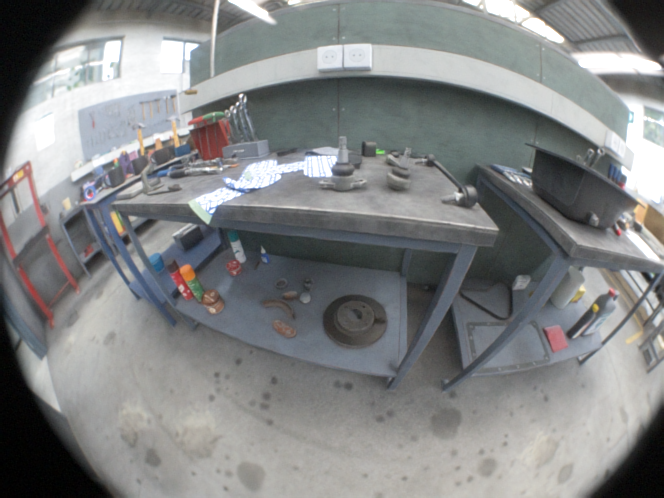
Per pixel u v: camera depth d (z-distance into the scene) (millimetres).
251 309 807
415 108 633
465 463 355
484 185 676
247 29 493
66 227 721
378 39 500
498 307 786
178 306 756
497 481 221
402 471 385
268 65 531
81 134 661
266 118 744
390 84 599
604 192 196
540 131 524
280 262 1088
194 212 321
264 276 989
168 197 358
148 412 380
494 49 404
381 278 994
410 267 1043
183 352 739
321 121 725
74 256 863
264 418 563
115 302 854
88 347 434
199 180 455
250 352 826
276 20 472
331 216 272
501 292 864
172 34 1254
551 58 309
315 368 792
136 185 513
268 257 1072
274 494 275
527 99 417
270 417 572
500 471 259
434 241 279
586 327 482
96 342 509
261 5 1897
